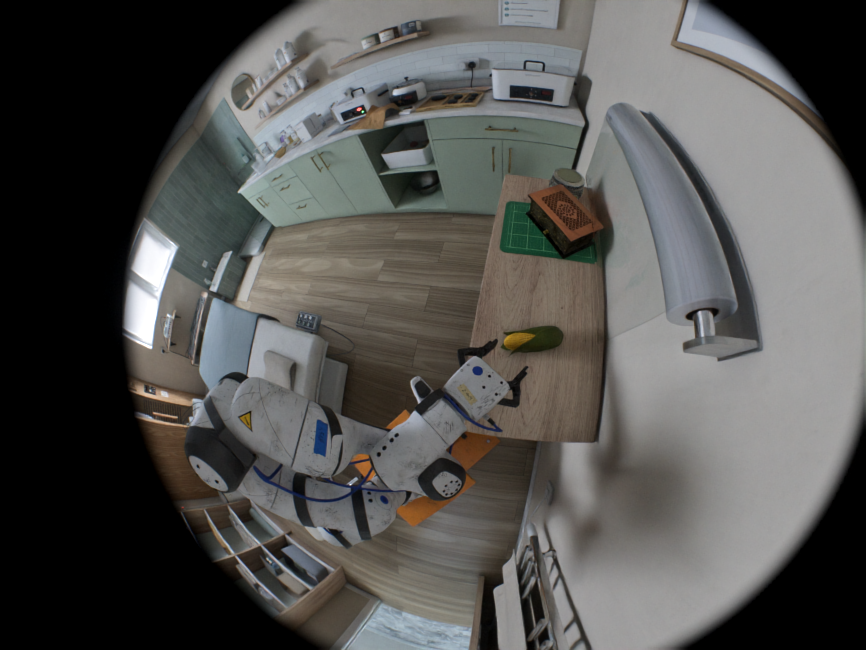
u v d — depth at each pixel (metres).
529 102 0.785
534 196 0.583
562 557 0.380
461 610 0.619
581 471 0.512
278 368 0.581
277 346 0.645
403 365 1.283
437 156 1.051
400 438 0.287
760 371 0.112
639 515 0.220
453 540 0.922
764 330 0.114
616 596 0.120
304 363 0.629
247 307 1.418
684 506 0.145
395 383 1.248
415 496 0.495
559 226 0.549
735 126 0.087
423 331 1.348
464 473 0.337
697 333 0.156
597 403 0.501
